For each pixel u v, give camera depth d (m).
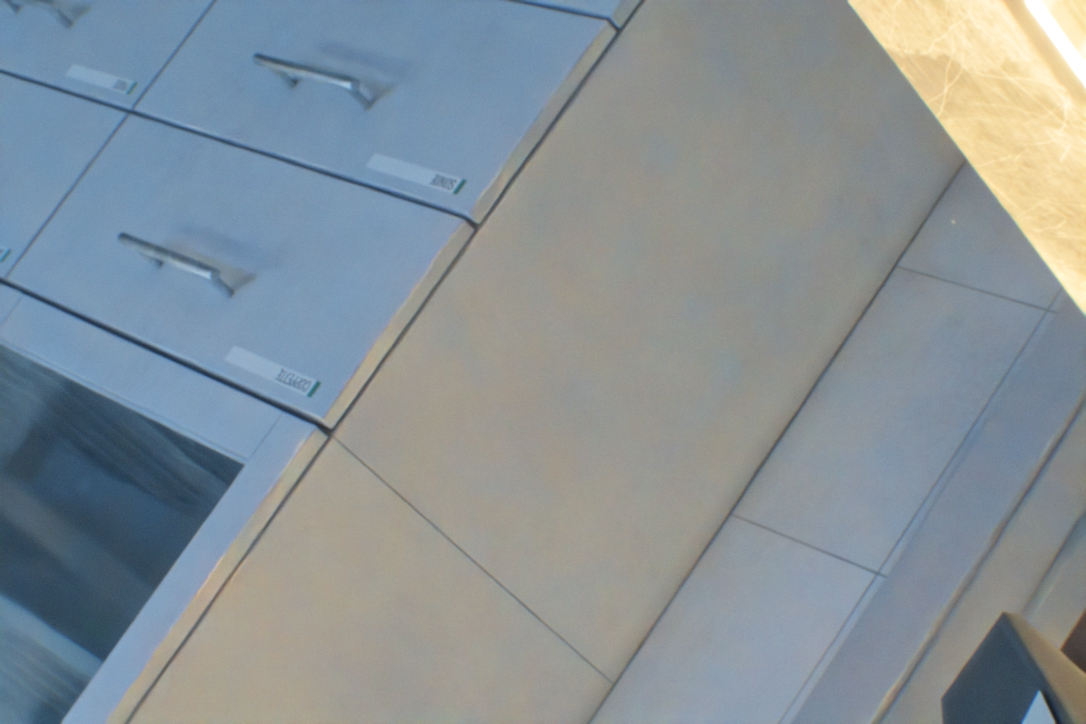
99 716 2.183
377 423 2.277
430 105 2.414
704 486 2.539
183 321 2.443
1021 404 2.419
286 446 2.247
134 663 2.197
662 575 2.532
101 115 2.750
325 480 2.257
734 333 2.516
